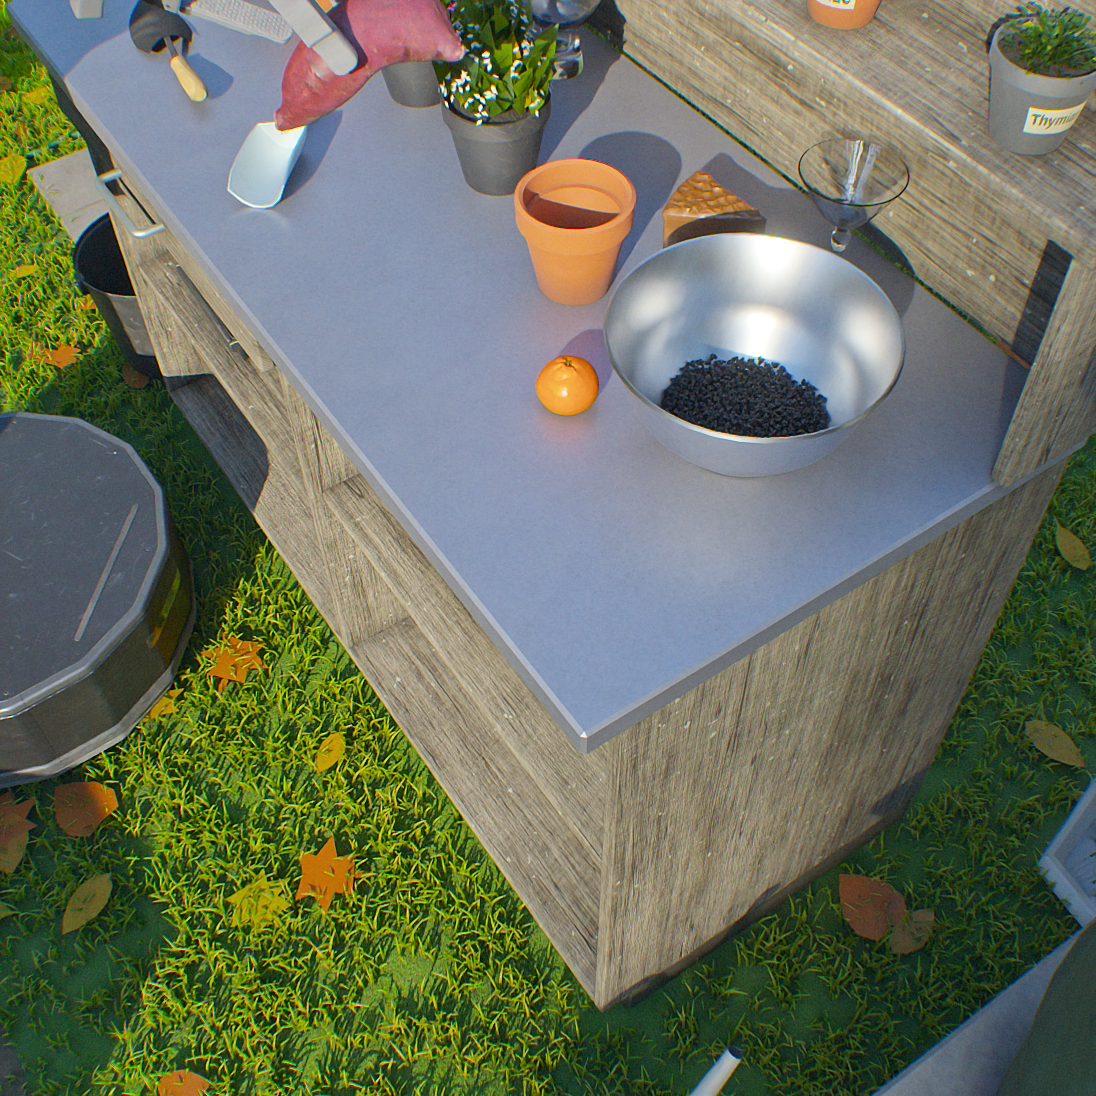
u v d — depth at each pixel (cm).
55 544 195.7
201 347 201.2
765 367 126.2
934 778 197.6
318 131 154.9
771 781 144.0
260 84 161.3
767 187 147.0
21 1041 175.8
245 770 200.6
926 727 166.0
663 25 154.2
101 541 195.9
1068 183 102.2
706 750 125.9
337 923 185.6
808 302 124.2
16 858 189.7
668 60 156.7
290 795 197.9
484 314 135.0
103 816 193.7
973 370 129.1
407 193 147.4
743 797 142.1
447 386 128.9
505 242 141.9
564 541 117.0
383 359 131.3
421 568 165.5
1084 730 199.2
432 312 135.4
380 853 192.0
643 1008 177.5
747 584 113.8
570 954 172.3
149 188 149.6
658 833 134.1
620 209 131.5
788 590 113.4
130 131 155.9
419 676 198.8
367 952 183.0
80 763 197.5
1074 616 213.5
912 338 131.9
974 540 129.8
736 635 110.7
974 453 122.5
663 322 125.0
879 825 188.4
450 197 146.8
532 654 109.9
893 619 131.5
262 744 203.3
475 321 134.4
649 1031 175.6
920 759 175.0
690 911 160.4
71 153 292.8
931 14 117.4
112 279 249.2
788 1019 176.2
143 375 249.6
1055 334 105.1
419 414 126.7
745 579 114.1
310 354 132.0
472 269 139.3
